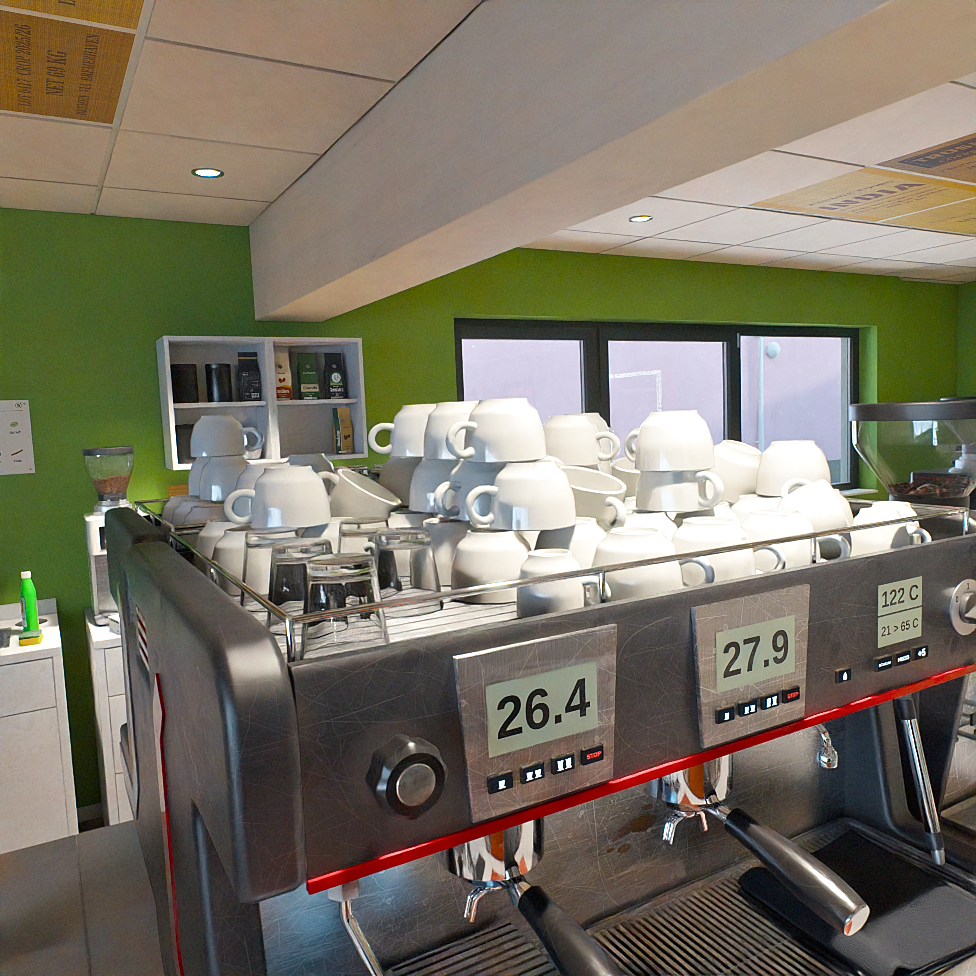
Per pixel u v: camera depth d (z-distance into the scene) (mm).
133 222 3325
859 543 849
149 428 3405
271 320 3610
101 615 3057
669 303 4773
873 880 897
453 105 1850
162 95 2103
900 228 4147
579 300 4452
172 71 1963
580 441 1003
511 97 1637
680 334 4995
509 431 782
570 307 4426
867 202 3608
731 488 987
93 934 1177
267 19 1729
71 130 2323
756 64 1101
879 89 1191
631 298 4631
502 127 1676
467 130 1804
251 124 2333
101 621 2996
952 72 1139
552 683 587
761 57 1093
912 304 6050
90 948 1145
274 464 924
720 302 4975
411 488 938
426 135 1981
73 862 1375
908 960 764
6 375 3137
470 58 1766
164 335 3411
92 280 3264
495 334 4346
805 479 912
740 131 1350
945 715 1090
